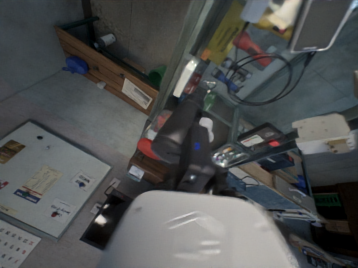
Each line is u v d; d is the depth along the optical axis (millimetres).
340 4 174
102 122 1234
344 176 1530
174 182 156
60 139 1030
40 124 1035
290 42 226
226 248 66
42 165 918
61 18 1062
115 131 1243
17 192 814
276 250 66
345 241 1567
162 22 1092
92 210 911
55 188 890
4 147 884
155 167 933
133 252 64
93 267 805
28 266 716
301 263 1372
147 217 84
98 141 1144
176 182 177
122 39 1341
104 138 1175
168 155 317
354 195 1474
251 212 88
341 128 263
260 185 877
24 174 863
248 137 410
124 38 1325
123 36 1313
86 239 700
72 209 875
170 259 62
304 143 299
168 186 144
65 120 1118
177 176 187
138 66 1475
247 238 71
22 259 716
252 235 73
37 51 1039
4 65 910
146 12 1083
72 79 1313
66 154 1001
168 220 81
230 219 82
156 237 71
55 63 1218
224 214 85
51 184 891
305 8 189
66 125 1104
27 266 715
